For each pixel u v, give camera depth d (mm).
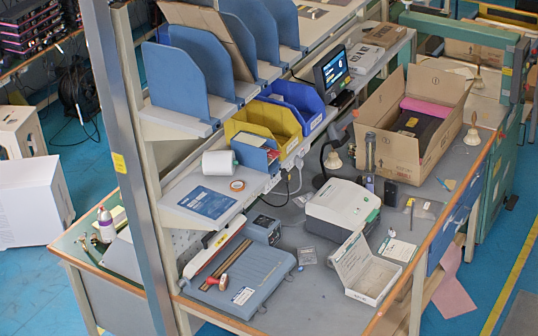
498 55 3902
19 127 4592
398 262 2745
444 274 3630
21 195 4048
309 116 2795
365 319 2523
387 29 3300
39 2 4843
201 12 2078
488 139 3370
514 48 3374
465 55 4018
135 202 2358
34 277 4061
